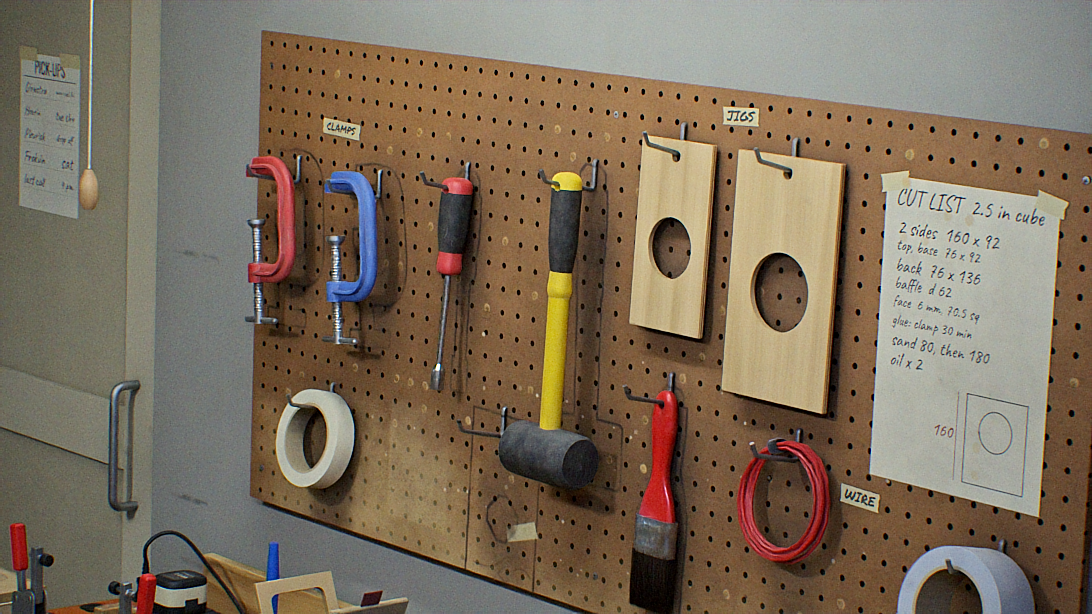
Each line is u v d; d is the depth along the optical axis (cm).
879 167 257.5
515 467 288.2
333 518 325.3
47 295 379.6
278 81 327.2
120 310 366.1
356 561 326.9
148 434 362.0
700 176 273.6
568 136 289.6
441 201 301.0
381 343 316.0
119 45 361.7
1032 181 244.2
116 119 363.5
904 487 258.1
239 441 343.2
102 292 369.1
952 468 253.5
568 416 292.8
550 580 296.9
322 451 326.0
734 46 274.1
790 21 268.2
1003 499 249.2
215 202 343.3
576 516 293.0
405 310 312.3
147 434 362.1
